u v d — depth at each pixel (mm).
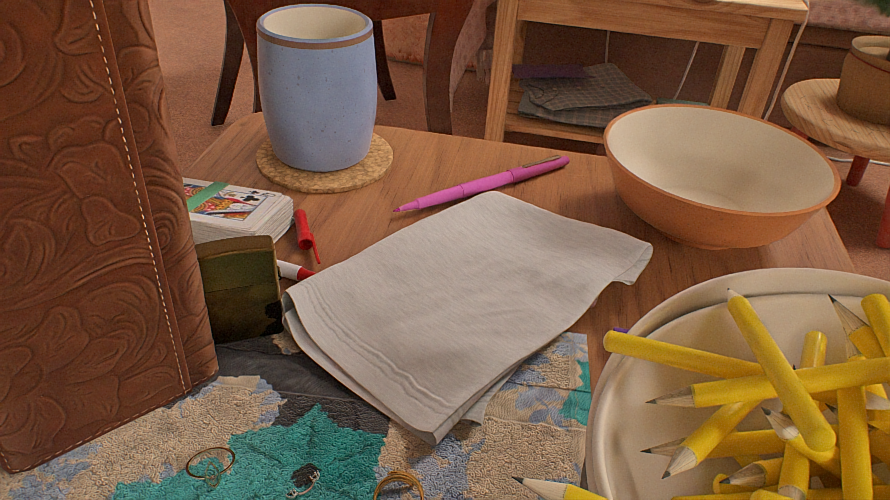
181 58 1980
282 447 300
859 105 1331
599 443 200
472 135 1698
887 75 1273
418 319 358
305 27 491
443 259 407
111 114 236
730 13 1214
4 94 211
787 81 1677
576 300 376
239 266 324
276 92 450
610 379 222
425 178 498
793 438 180
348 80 448
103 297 267
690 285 415
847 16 1517
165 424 306
